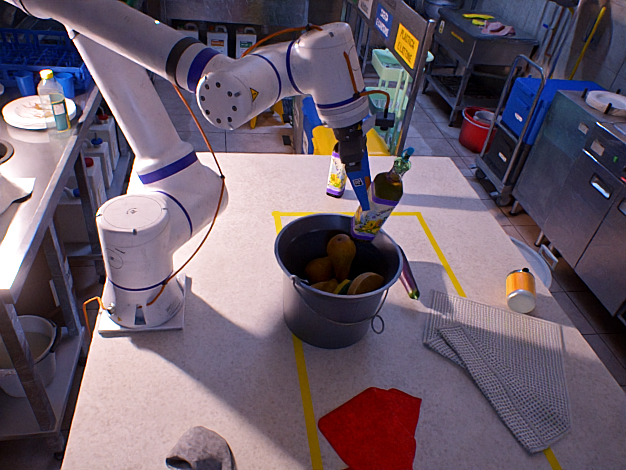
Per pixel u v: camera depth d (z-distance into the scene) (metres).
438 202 1.825
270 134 3.948
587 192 2.613
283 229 1.224
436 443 1.059
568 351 1.309
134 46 0.867
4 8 2.657
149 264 1.117
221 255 1.464
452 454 1.042
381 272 1.261
